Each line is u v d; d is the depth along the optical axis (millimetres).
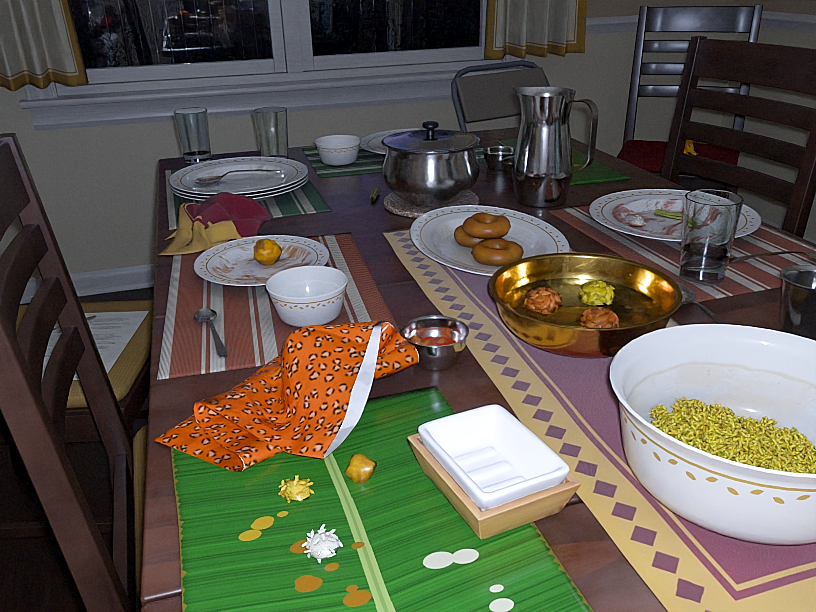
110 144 2756
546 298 888
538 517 613
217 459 700
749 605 535
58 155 2722
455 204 1366
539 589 552
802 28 2938
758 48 1795
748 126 3305
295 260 1145
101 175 2791
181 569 579
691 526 608
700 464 554
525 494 593
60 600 1541
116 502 1164
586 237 1222
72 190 2784
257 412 748
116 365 1464
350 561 582
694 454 548
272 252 1116
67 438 1409
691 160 2002
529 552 585
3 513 1787
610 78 3217
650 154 2835
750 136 1841
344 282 965
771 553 580
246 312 992
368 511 634
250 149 2906
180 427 750
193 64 2770
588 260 963
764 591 547
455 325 876
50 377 1021
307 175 1482
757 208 3322
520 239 1198
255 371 853
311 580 566
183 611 542
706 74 1925
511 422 667
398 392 805
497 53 2881
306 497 645
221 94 2741
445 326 884
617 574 566
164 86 2751
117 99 2649
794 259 1112
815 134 1659
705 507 571
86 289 2931
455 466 605
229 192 1375
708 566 569
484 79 2766
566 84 3170
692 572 564
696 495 572
